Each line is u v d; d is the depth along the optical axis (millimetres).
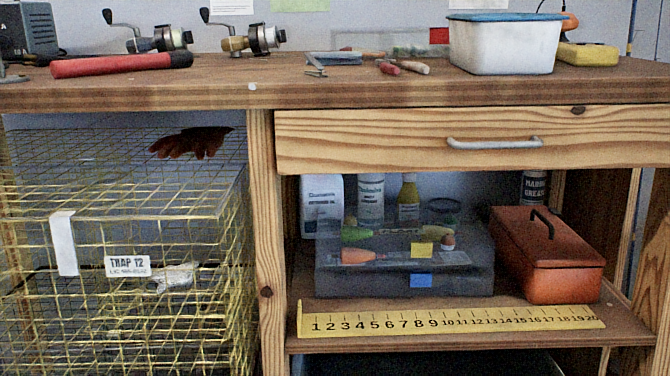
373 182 1272
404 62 879
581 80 746
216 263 1394
